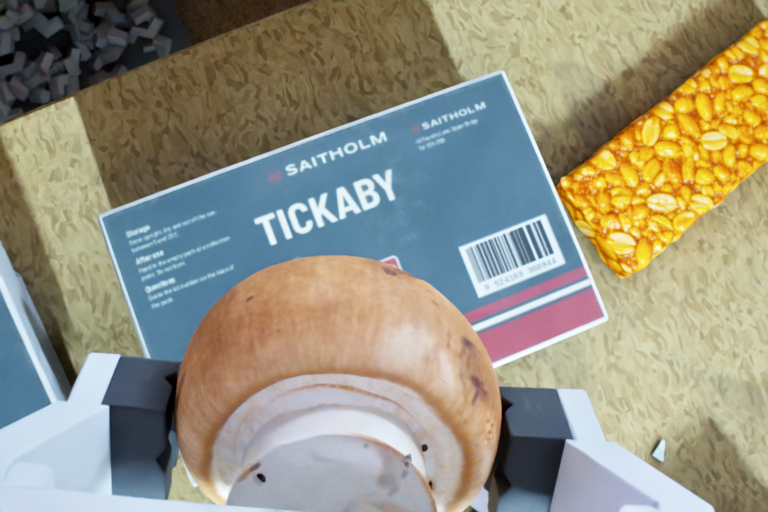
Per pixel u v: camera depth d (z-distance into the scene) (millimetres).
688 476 359
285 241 301
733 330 370
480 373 141
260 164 305
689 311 371
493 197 308
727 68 375
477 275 303
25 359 289
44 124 366
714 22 394
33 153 364
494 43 385
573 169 377
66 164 364
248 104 373
